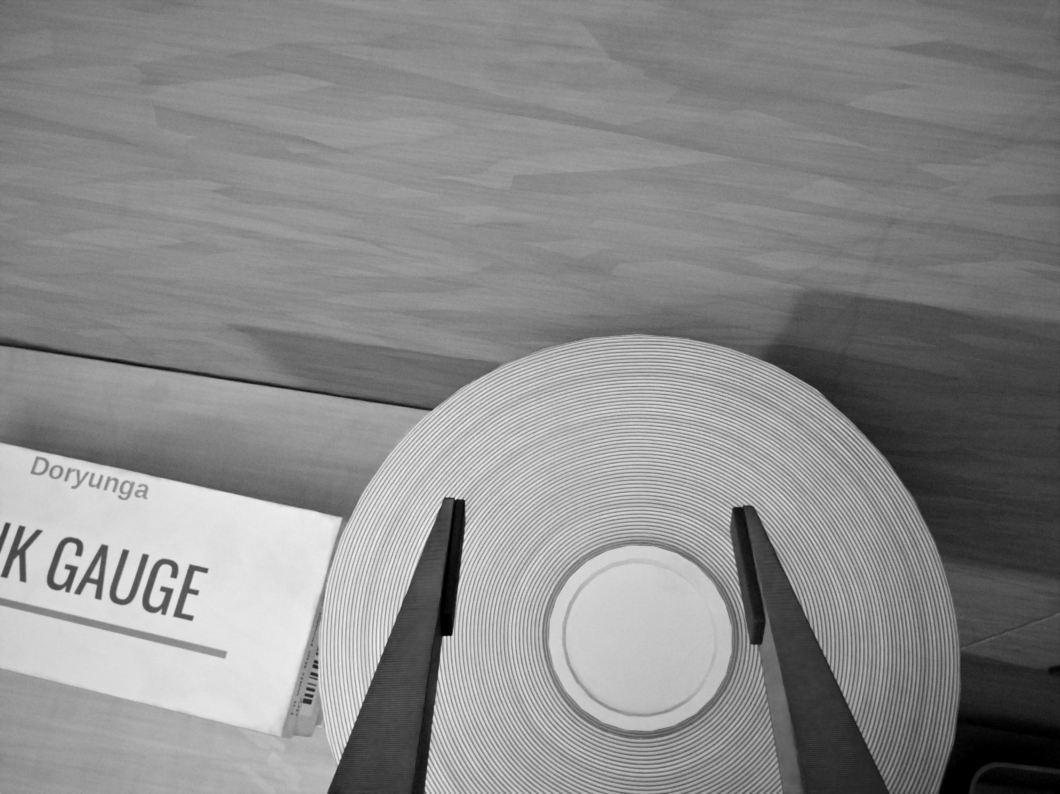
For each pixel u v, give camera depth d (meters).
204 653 0.481
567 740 0.359
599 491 0.381
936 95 0.280
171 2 0.299
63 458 0.510
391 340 0.529
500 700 0.363
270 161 0.376
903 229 0.346
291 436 0.622
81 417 0.633
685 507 0.378
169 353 0.614
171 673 0.479
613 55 0.287
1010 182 0.311
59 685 0.590
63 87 0.353
